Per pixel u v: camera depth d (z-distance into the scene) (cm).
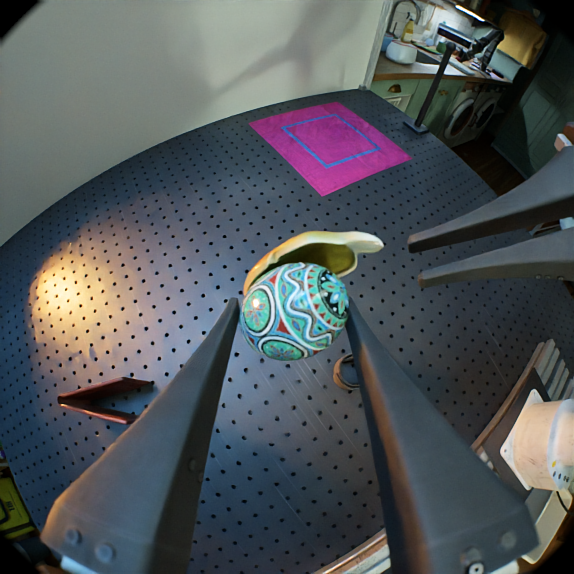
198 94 47.2
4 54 13.2
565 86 103.7
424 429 5.5
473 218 9.0
